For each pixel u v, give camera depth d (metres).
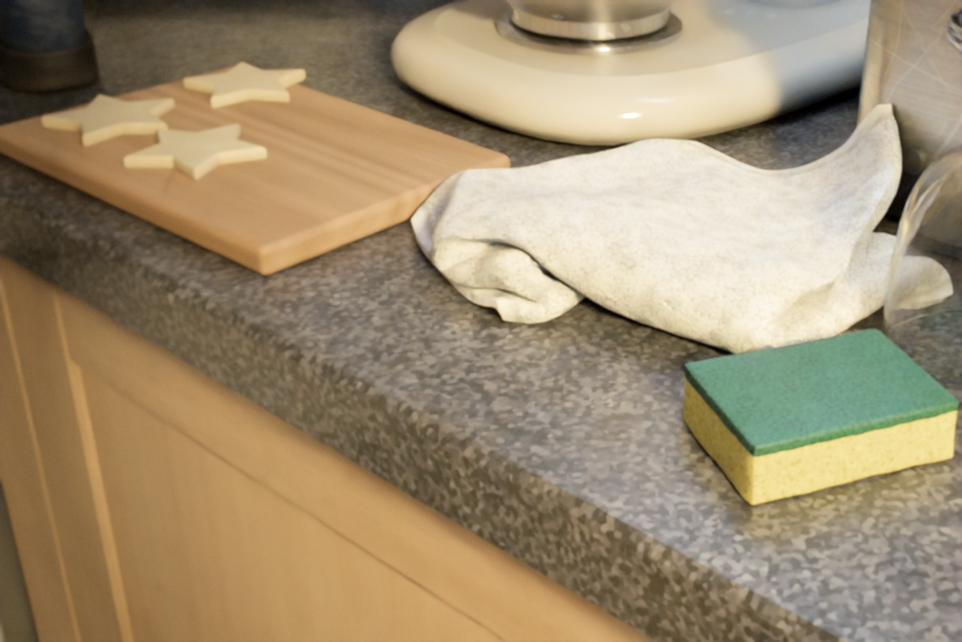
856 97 0.830
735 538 0.433
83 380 0.724
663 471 0.464
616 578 0.444
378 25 0.924
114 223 0.624
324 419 0.528
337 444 0.528
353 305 0.562
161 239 0.611
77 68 0.776
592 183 0.652
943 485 0.464
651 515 0.442
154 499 0.717
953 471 0.472
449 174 0.656
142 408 0.689
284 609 0.663
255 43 0.876
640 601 0.440
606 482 0.457
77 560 0.804
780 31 0.821
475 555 0.530
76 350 0.705
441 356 0.528
